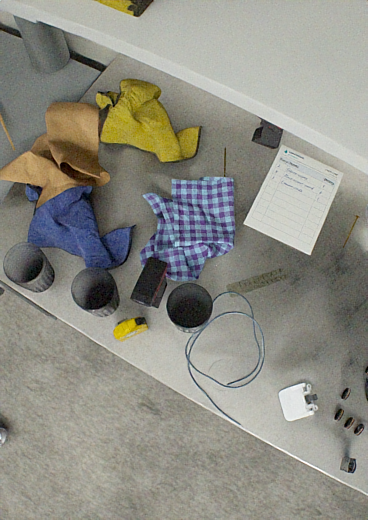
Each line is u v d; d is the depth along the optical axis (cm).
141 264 97.2
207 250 95.9
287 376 91.2
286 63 57.2
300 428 88.3
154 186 102.4
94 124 103.9
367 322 94.2
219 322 94.2
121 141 103.2
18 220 100.2
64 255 98.0
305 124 54.6
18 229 99.7
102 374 178.9
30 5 60.5
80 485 166.8
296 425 88.5
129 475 168.1
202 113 107.7
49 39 106.0
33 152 97.2
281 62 57.2
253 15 59.6
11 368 179.1
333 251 98.4
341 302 95.4
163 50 57.7
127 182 102.7
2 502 164.0
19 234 99.3
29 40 104.9
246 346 92.9
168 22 59.1
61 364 179.8
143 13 59.6
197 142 104.0
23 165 97.9
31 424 173.0
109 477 167.8
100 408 175.2
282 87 56.1
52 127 102.7
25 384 177.4
